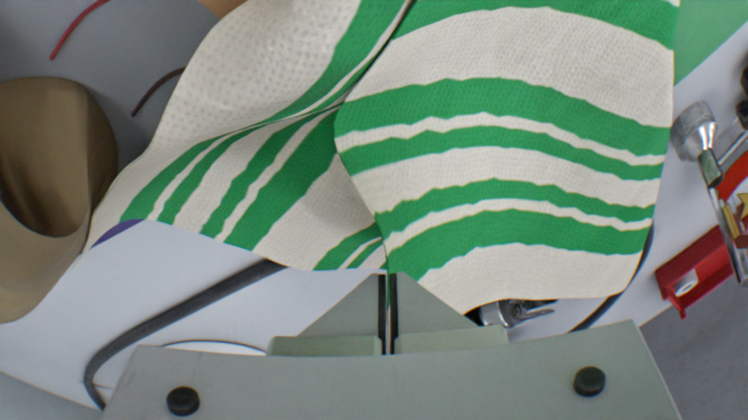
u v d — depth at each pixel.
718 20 0.178
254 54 0.118
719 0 0.172
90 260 0.235
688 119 0.207
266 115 0.129
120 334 0.284
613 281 0.219
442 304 0.132
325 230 0.212
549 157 0.193
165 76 0.170
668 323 0.439
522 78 0.177
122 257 0.233
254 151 0.192
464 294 0.193
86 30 0.160
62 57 0.165
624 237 0.208
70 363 0.316
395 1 0.119
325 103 0.148
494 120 0.184
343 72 0.129
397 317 0.133
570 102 0.181
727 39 0.185
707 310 0.414
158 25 0.161
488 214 0.195
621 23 0.163
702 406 0.367
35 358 0.314
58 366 0.320
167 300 0.259
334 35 0.117
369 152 0.163
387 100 0.159
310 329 0.128
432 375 0.095
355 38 0.119
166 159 0.154
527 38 0.165
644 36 0.165
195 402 0.090
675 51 0.184
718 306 0.406
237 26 0.122
